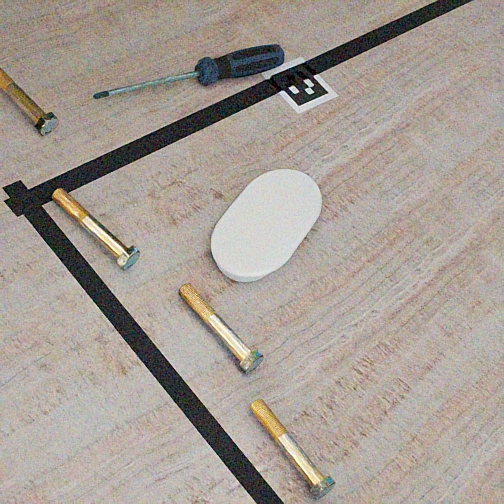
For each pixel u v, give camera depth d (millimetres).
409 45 1458
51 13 1296
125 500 993
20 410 1010
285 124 1310
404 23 1479
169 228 1175
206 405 1071
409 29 1476
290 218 1201
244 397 1088
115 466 1008
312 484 1044
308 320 1163
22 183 1149
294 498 1044
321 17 1436
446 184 1336
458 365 1190
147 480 1010
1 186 1140
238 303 1148
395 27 1469
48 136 1194
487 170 1371
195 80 1306
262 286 1169
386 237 1260
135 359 1075
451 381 1175
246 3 1407
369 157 1322
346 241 1239
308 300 1178
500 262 1292
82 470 996
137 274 1130
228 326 1109
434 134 1378
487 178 1363
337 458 1082
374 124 1356
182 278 1144
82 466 998
